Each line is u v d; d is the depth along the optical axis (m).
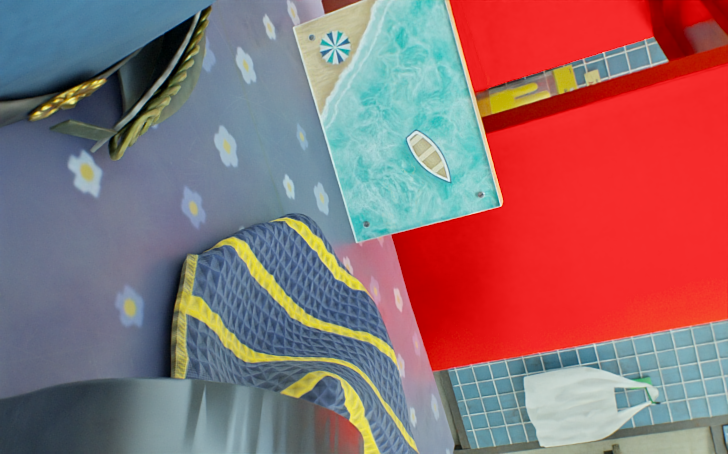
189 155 0.259
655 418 1.748
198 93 0.278
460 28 1.180
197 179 0.261
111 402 0.112
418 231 0.775
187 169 0.255
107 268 0.198
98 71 0.186
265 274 0.275
